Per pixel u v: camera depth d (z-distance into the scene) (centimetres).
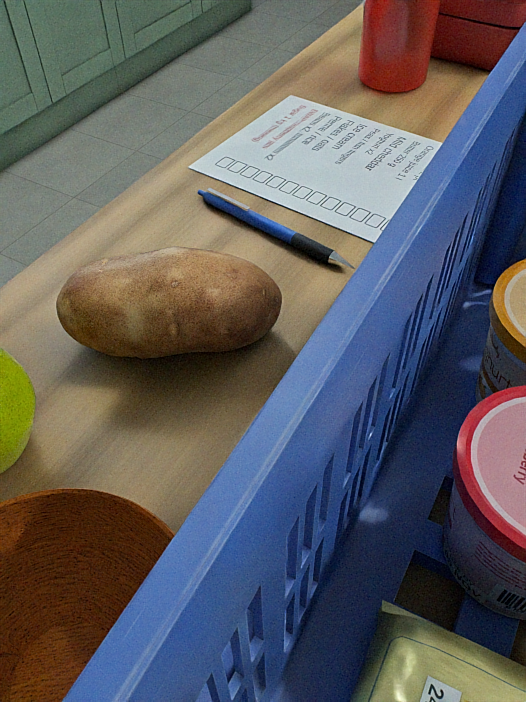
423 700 20.0
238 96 250.9
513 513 21.0
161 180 49.5
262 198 47.6
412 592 27.6
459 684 20.4
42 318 39.4
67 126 236.2
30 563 26.3
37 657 25.3
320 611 25.9
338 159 50.8
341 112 56.0
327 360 14.2
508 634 25.2
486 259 37.2
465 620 25.6
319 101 57.6
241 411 34.3
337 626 25.5
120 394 35.3
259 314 34.5
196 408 34.5
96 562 26.5
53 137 232.2
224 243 44.1
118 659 10.1
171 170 50.4
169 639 10.3
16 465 32.3
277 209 46.6
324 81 60.3
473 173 22.2
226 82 259.2
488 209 31.5
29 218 199.0
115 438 33.3
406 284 18.1
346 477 21.6
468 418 23.5
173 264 33.8
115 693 9.7
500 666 21.0
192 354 37.2
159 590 10.8
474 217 27.3
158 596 10.7
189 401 34.9
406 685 20.6
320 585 25.3
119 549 26.2
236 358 36.9
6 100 202.1
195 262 34.1
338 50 64.9
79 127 236.8
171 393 35.3
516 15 56.3
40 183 212.1
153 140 229.5
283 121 55.1
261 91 59.2
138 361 36.9
